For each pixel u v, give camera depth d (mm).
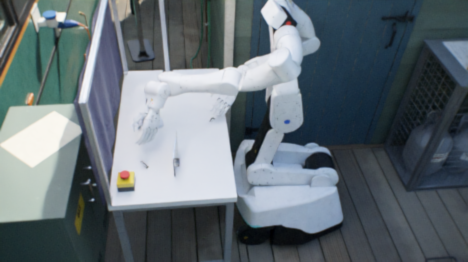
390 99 2892
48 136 1960
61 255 1843
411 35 2553
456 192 2880
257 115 2854
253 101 2773
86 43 4015
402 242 2588
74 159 1865
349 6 2368
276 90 1940
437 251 2552
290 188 2371
